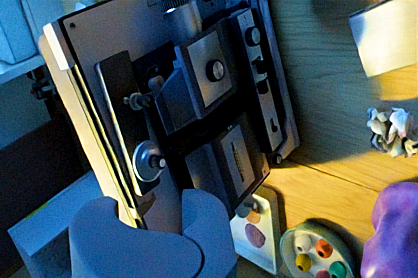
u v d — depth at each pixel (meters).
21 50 2.144
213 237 0.165
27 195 3.155
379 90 0.402
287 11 0.439
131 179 0.385
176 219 0.436
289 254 0.614
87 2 0.718
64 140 3.314
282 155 0.482
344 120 0.449
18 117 3.129
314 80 0.454
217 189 0.418
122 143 0.369
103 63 0.349
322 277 0.570
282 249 0.603
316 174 0.518
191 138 0.397
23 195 3.126
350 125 0.446
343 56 0.414
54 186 3.341
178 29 0.378
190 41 0.373
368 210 0.482
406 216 0.388
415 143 0.380
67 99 0.419
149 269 0.142
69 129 3.354
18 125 3.143
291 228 0.565
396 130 0.379
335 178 0.497
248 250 0.702
